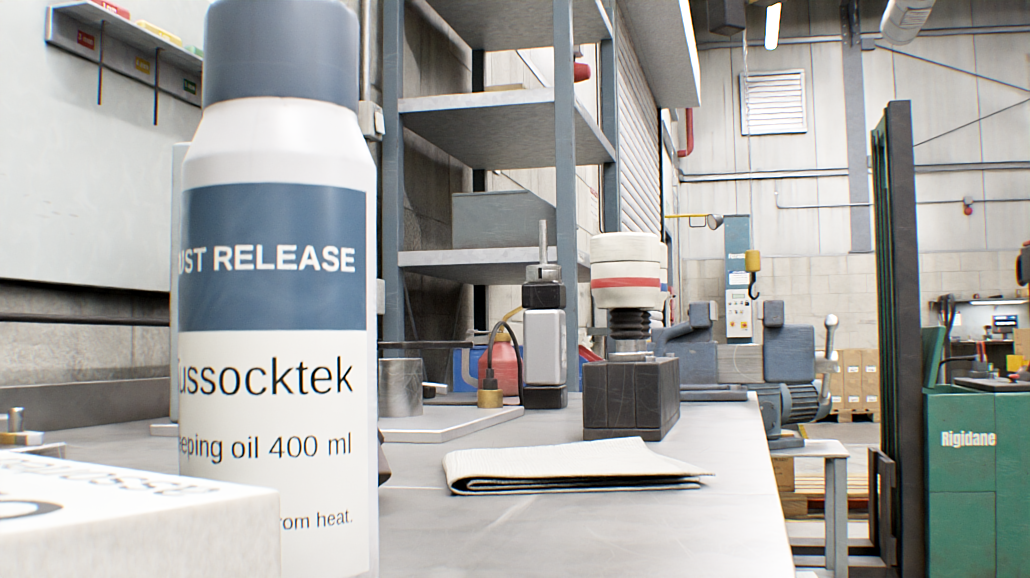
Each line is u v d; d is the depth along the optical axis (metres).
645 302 0.904
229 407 0.286
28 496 0.187
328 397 0.293
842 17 11.771
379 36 2.044
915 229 3.680
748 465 0.688
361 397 0.305
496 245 1.989
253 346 0.287
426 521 0.490
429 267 2.008
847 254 11.613
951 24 11.469
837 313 11.606
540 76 3.697
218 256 0.290
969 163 11.317
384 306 1.914
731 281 10.962
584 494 0.572
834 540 3.038
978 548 3.466
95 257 1.080
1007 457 3.462
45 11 0.998
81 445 0.854
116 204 1.121
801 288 11.724
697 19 12.218
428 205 2.343
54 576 0.157
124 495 0.191
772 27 9.763
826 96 11.783
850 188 11.636
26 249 0.968
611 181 2.568
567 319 1.879
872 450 4.079
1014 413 3.466
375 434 0.317
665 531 0.455
